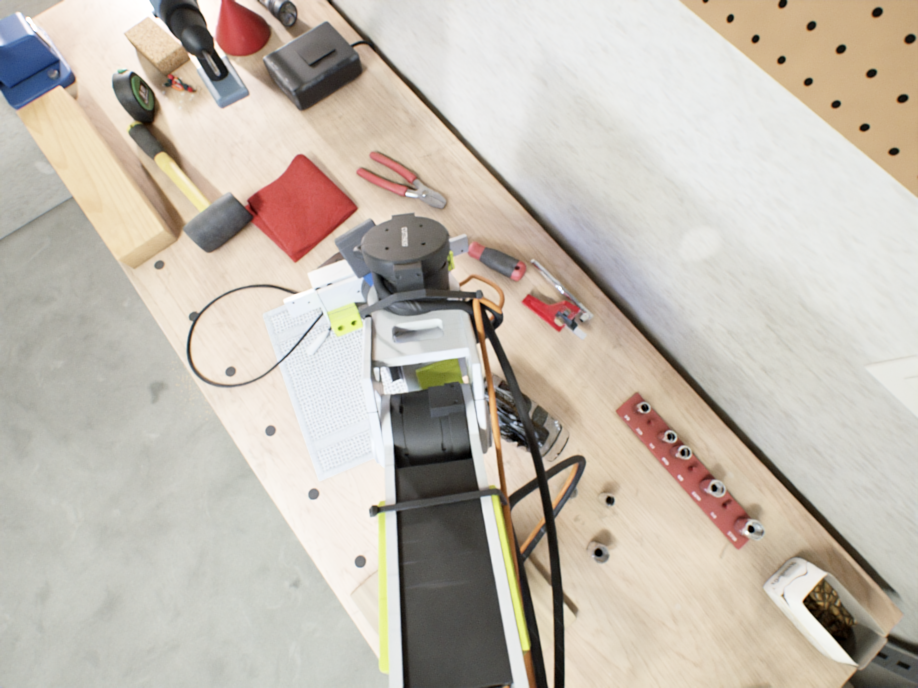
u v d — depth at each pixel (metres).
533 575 0.574
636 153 0.488
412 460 0.276
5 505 1.432
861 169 0.323
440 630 0.200
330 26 0.759
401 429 0.271
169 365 1.551
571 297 0.671
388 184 0.718
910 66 0.250
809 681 0.554
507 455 0.624
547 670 0.557
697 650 0.563
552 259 0.700
